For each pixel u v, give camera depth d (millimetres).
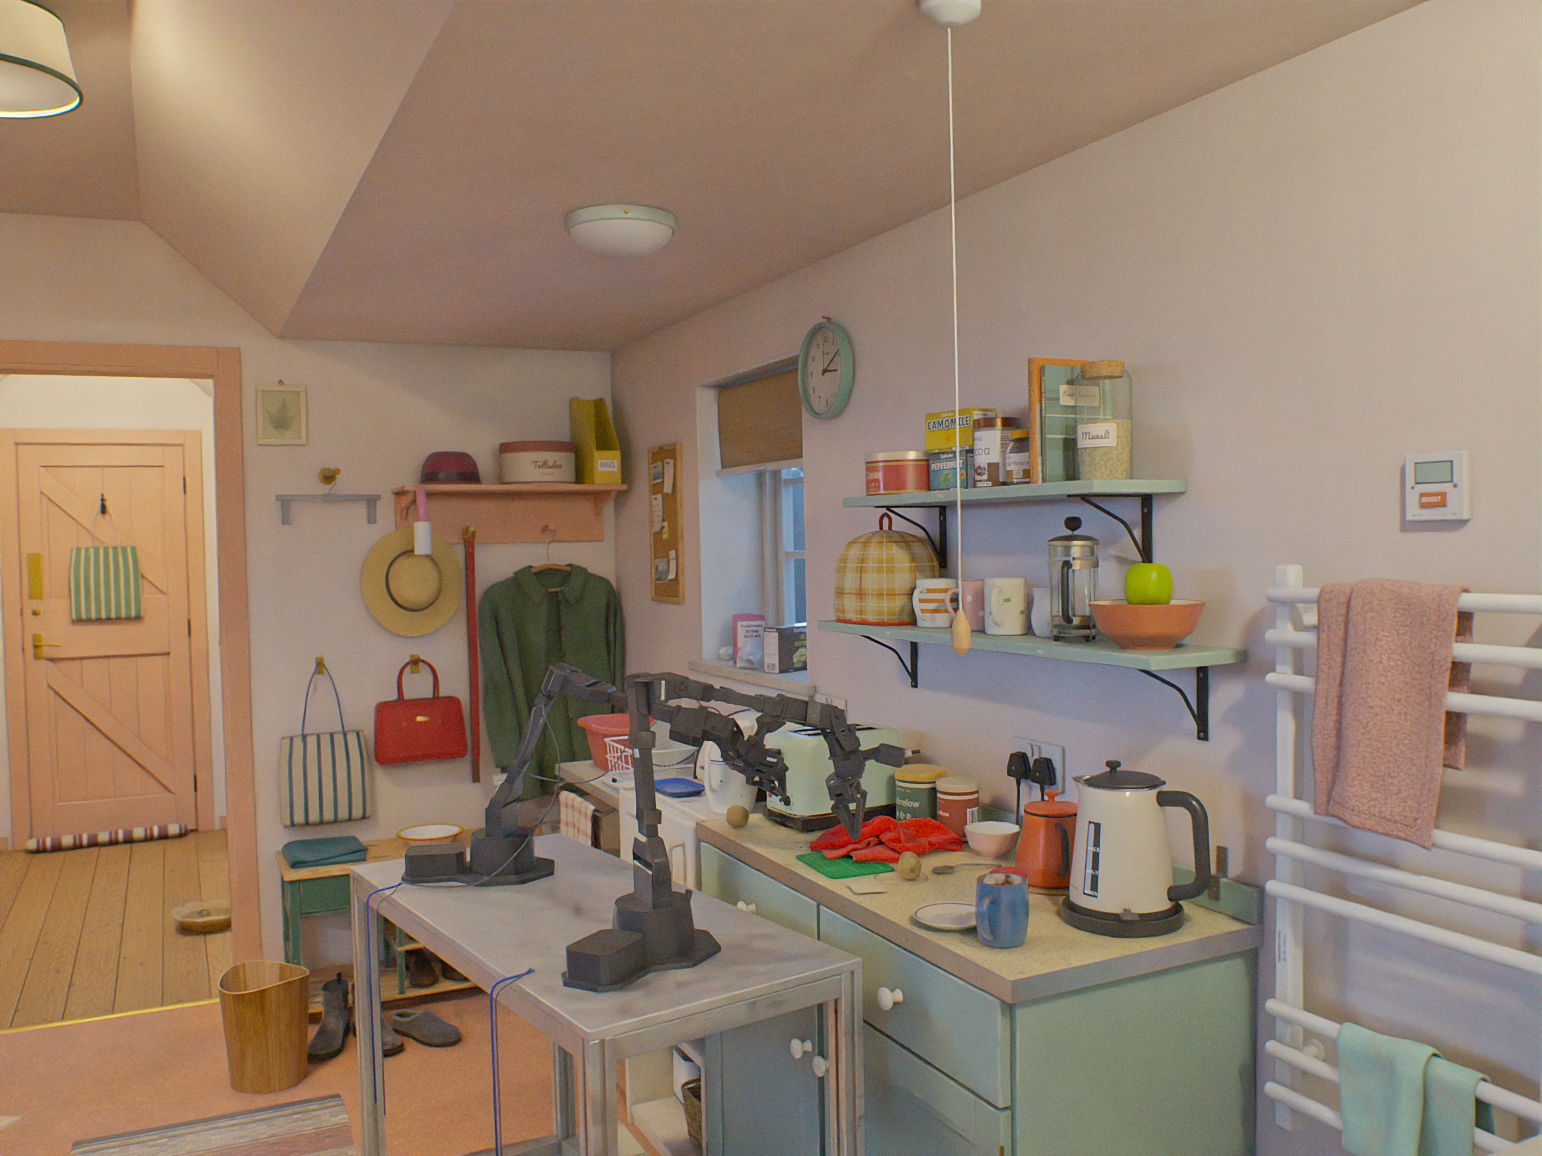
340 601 4229
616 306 3711
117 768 6446
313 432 4182
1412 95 1643
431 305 3622
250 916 4105
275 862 4150
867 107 2015
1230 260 1943
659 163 2297
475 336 4191
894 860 2342
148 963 4492
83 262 3870
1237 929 1898
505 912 2249
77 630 6338
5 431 6162
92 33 2474
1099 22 1684
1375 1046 1620
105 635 6395
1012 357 2454
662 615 4226
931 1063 1913
